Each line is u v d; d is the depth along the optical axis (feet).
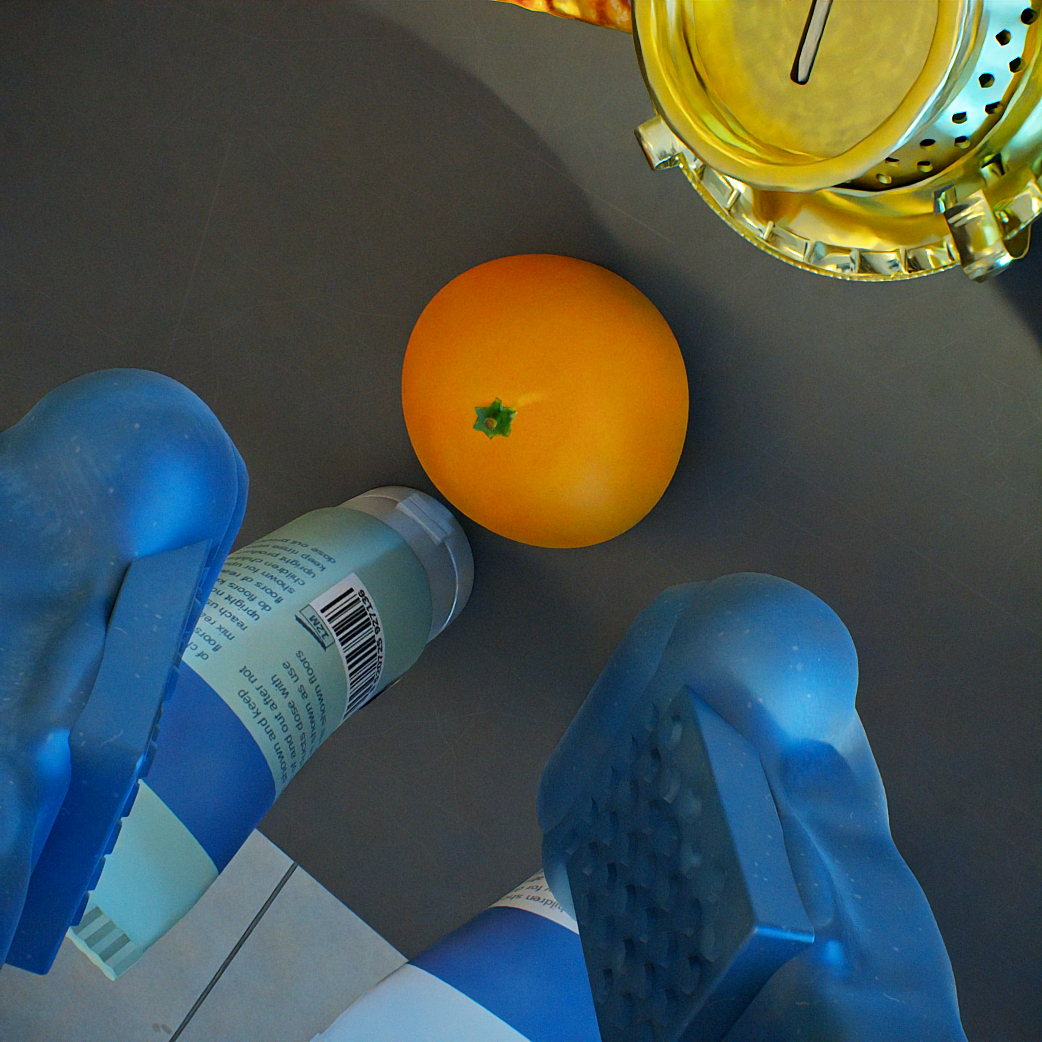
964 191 0.969
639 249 1.185
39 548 0.509
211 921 4.856
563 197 1.194
